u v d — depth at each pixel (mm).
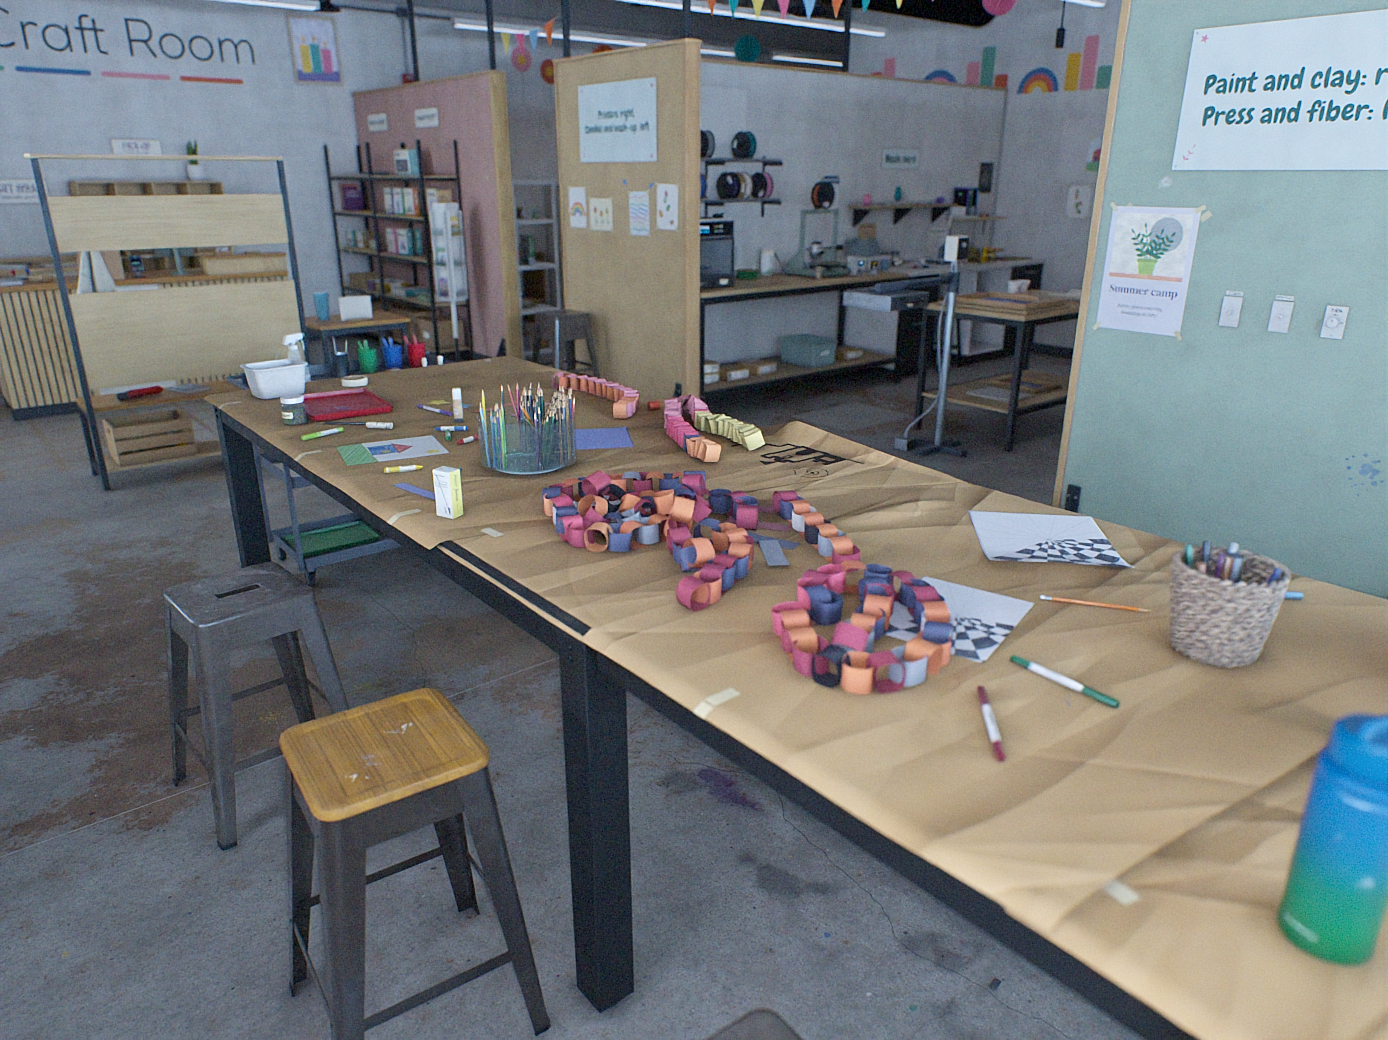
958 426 6591
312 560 3934
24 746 2894
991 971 2085
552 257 11387
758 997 2018
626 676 1616
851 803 1213
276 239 5445
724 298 6467
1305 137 3378
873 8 8018
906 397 7444
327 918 1640
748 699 1439
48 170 8164
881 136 8026
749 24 12568
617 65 6253
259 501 3534
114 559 4295
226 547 4435
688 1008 1991
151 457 5369
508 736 2951
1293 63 3358
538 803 2637
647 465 2591
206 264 7207
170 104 8603
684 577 1736
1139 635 1641
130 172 8545
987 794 1218
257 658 3422
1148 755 1288
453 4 10056
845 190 7922
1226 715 1381
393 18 9626
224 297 5351
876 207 7910
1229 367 3746
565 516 2056
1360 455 3466
